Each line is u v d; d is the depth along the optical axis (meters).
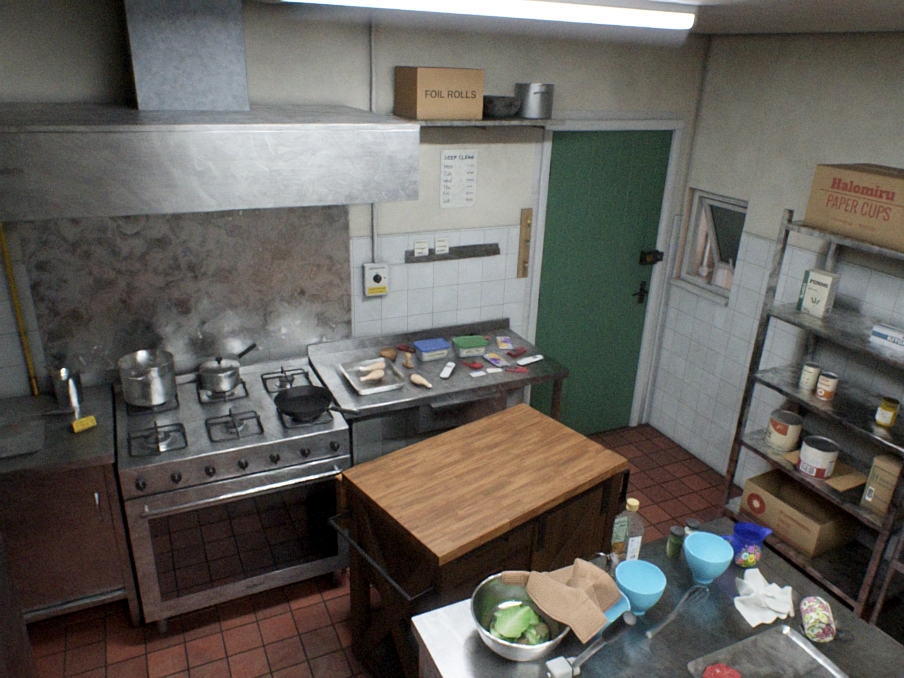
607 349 4.515
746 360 4.038
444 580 2.227
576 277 4.187
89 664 2.831
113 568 2.904
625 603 1.888
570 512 2.606
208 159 2.205
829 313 3.250
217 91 2.632
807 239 3.574
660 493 4.123
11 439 2.719
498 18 3.312
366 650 2.808
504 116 3.332
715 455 4.368
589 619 1.807
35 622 3.024
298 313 3.476
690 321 4.408
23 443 2.695
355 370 3.437
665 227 4.331
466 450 2.754
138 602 3.010
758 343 3.403
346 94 3.202
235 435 2.861
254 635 3.004
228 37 2.582
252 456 2.811
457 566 2.298
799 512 3.719
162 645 2.935
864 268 3.306
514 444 2.811
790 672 1.812
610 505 2.775
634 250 4.310
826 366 3.566
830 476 3.275
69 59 2.696
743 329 4.027
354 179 2.437
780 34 3.555
